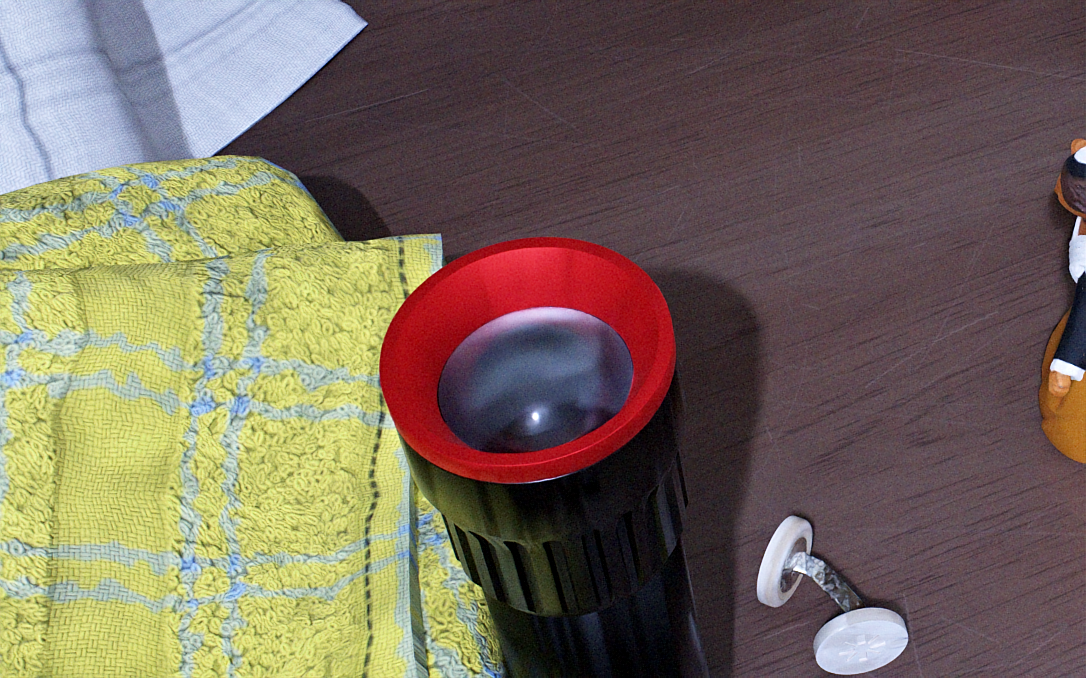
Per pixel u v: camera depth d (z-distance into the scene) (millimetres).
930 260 471
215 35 503
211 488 357
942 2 520
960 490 435
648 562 320
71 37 437
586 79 504
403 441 299
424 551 360
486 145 491
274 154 489
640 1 519
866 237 475
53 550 336
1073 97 501
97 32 452
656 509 316
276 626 346
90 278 359
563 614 321
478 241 474
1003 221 478
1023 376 452
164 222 400
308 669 341
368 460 372
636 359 309
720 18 516
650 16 516
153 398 355
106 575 338
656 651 339
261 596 349
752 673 410
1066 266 471
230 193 411
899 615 417
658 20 516
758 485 435
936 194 483
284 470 364
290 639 344
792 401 448
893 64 507
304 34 508
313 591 351
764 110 498
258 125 494
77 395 349
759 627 416
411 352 304
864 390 450
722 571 423
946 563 425
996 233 476
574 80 503
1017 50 510
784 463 439
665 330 304
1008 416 446
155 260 395
